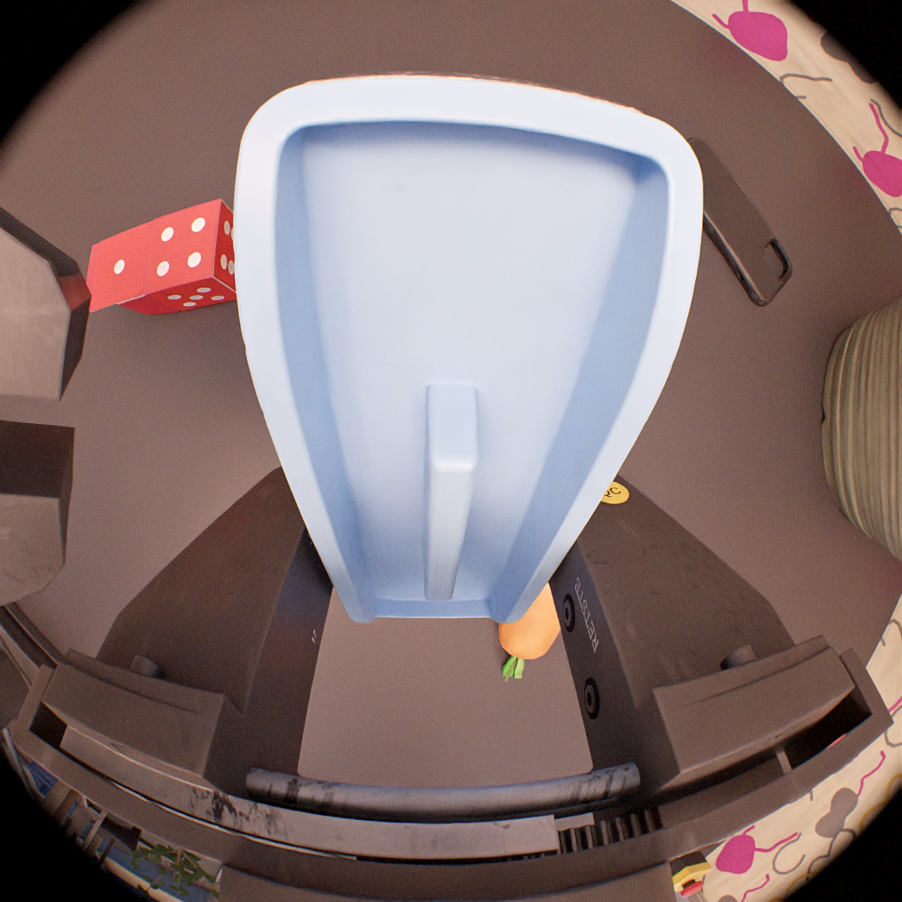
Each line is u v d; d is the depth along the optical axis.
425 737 0.281
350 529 0.091
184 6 0.183
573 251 0.051
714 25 0.248
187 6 0.184
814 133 0.280
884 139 0.203
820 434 0.301
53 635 0.236
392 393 0.070
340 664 0.269
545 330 0.061
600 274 0.054
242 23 0.205
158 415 0.240
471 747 0.286
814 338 0.292
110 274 0.180
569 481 0.071
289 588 0.070
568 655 0.081
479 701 0.282
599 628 0.064
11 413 0.217
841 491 0.279
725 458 0.288
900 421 0.182
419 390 0.069
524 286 0.055
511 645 0.246
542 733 0.292
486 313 0.058
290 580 0.071
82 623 0.241
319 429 0.062
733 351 0.282
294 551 0.076
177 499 0.247
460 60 0.238
